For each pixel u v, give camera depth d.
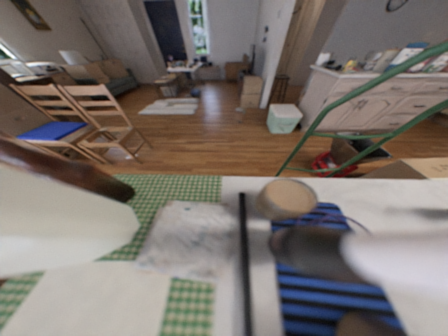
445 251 0.051
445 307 0.181
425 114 0.430
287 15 1.678
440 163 0.884
